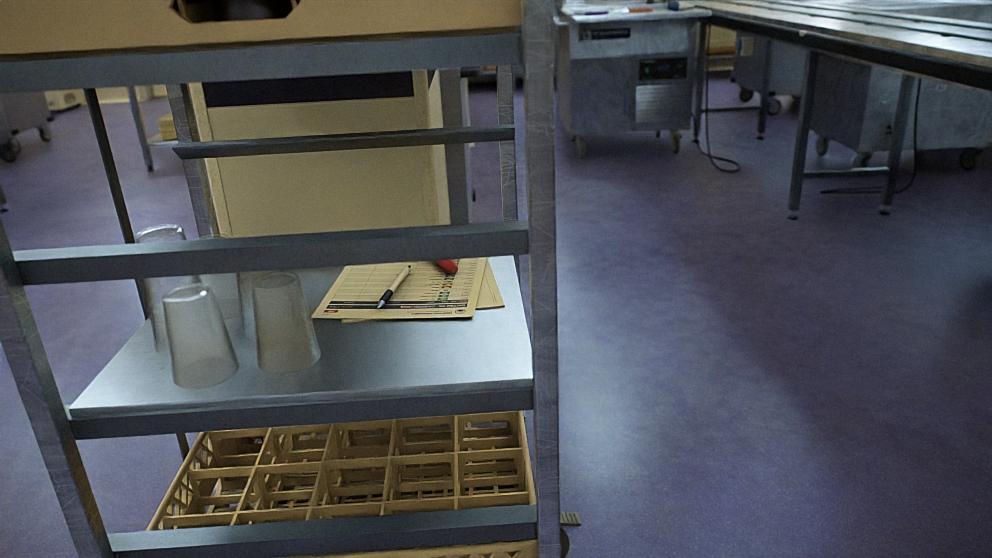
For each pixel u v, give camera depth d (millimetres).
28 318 706
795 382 2198
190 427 776
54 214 4207
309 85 1237
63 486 769
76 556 1675
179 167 5117
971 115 3895
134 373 830
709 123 5591
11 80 628
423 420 1143
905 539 1599
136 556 843
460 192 2540
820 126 4391
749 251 3173
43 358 727
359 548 853
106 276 704
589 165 4626
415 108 1255
